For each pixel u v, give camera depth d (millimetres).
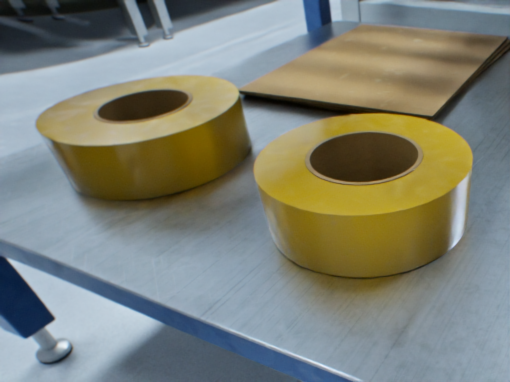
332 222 272
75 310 619
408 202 276
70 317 609
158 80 456
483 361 246
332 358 249
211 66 1421
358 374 241
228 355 555
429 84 534
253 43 1608
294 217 281
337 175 363
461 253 316
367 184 292
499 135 456
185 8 2096
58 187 397
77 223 354
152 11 1627
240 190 386
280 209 285
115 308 620
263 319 273
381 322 269
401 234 281
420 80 545
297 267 309
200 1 2213
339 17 1874
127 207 370
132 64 1461
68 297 639
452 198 291
